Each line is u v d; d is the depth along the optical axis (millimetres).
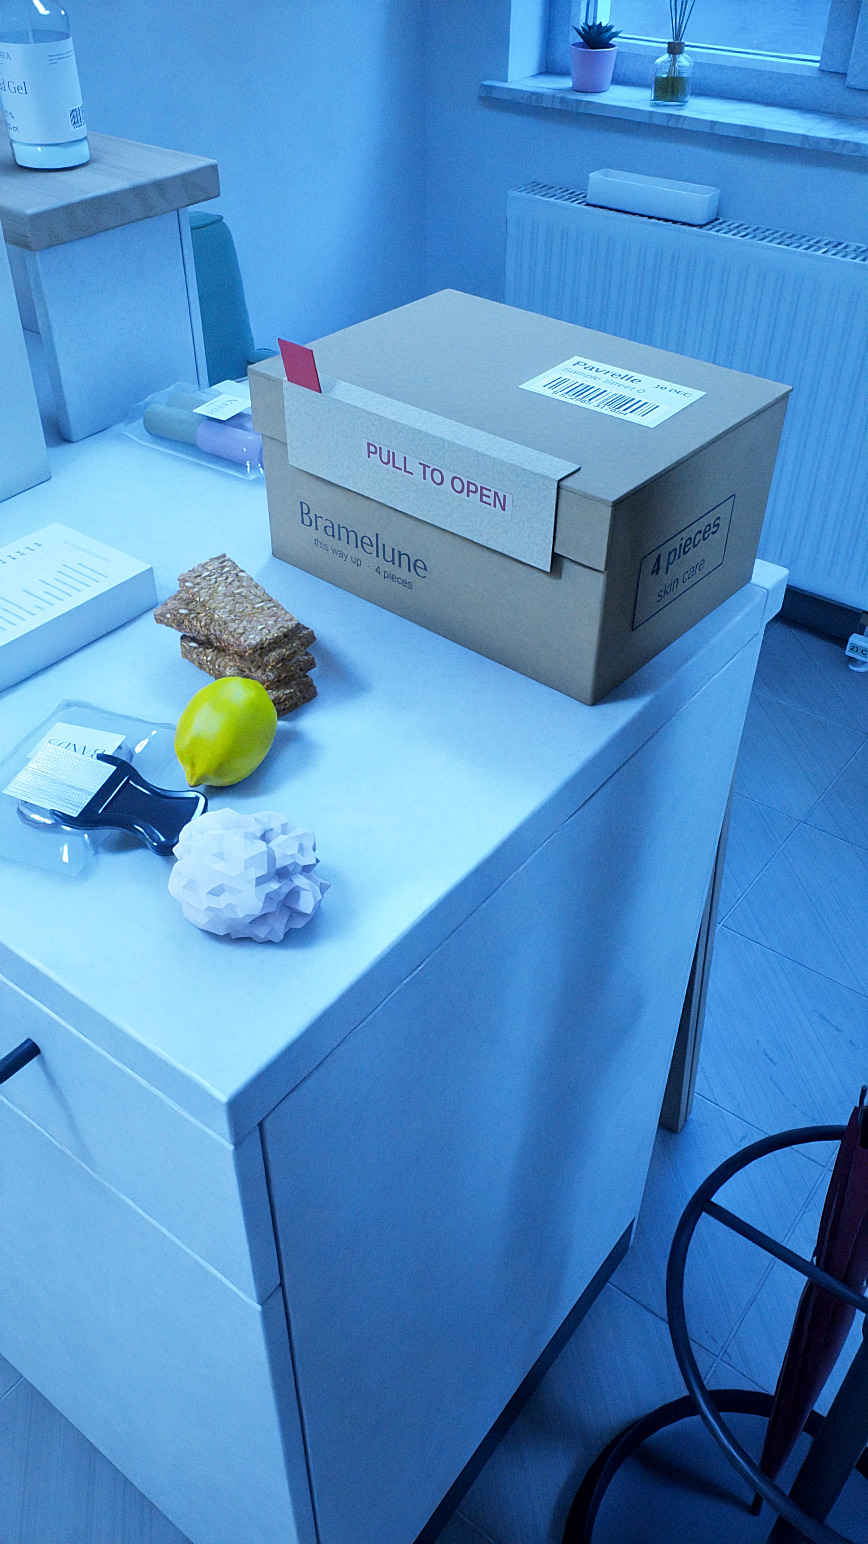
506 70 2323
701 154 2178
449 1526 1232
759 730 2248
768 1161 1552
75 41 1811
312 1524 880
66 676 780
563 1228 1141
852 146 1985
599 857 804
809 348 2097
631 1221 1401
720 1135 1581
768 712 2291
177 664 791
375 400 760
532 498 696
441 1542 1221
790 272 2052
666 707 792
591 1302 1396
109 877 639
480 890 665
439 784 700
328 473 802
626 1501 1222
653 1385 1338
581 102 2223
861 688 2353
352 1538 972
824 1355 1022
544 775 707
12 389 929
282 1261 652
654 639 787
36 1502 1248
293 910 596
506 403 763
